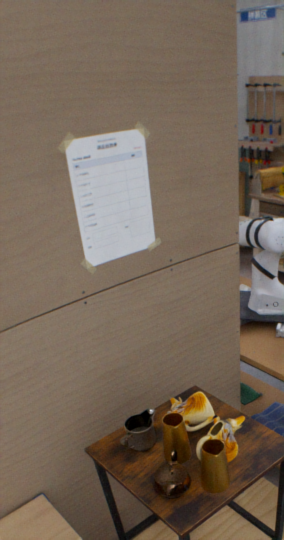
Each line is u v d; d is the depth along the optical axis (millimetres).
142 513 1677
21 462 1176
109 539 1608
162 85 927
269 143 3972
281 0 3200
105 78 832
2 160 784
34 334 1031
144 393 1392
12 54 685
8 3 629
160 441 1196
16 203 850
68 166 885
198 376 1537
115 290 1136
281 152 4094
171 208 1130
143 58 860
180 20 861
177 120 1005
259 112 4004
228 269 1391
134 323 1233
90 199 961
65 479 1321
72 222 960
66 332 1092
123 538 1444
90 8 725
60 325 1071
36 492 1262
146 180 1035
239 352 1636
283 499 1300
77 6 707
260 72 3760
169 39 872
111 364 1245
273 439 1189
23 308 979
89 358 1181
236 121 1124
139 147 975
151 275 1194
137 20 800
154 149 1006
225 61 999
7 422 1089
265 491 1776
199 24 896
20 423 1118
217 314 1456
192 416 1196
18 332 999
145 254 1146
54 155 852
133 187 1021
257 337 1858
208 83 1003
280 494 1291
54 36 714
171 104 970
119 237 1065
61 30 716
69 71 774
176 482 1010
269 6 3233
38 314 1014
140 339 1277
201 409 1192
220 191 1213
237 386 1728
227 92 1054
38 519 1189
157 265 1191
